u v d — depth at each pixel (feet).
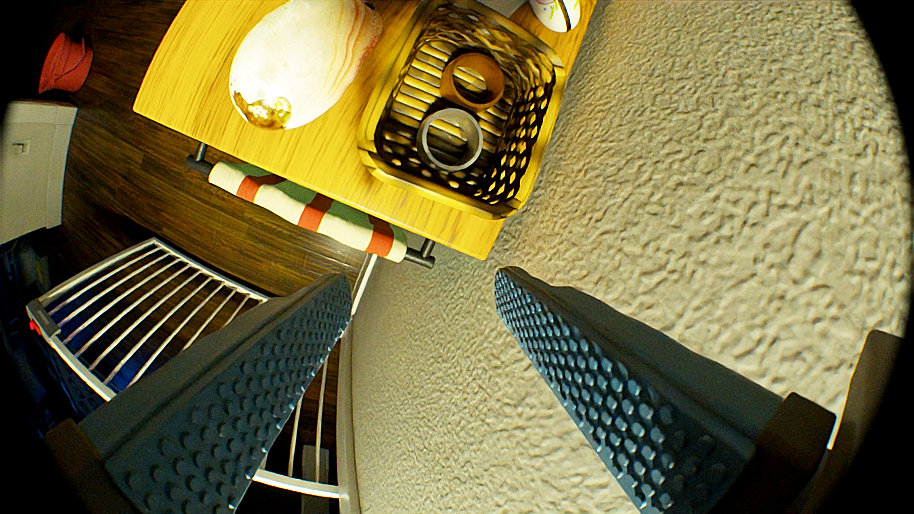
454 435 0.633
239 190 0.723
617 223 0.474
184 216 2.384
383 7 0.488
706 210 0.301
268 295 3.055
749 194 0.228
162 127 1.936
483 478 0.464
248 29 0.391
